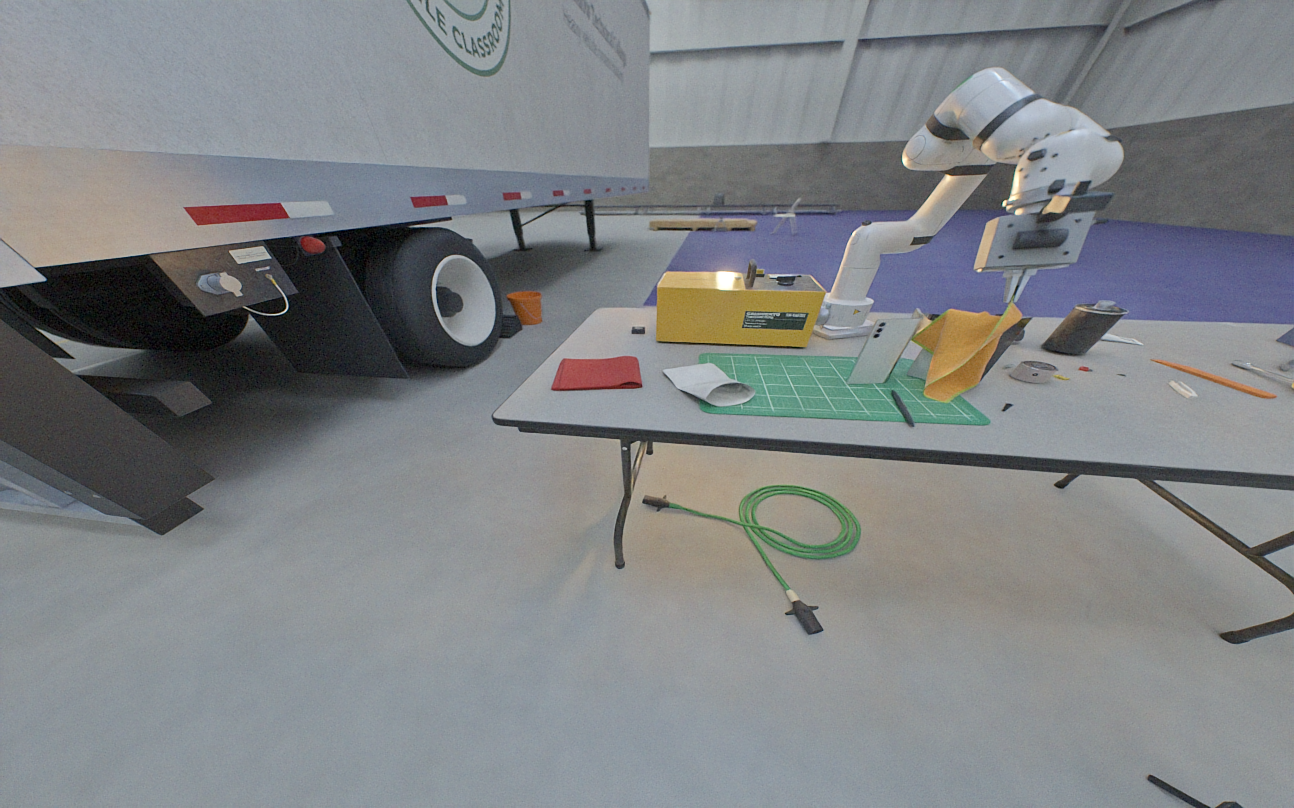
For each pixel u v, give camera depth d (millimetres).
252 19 1056
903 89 12454
